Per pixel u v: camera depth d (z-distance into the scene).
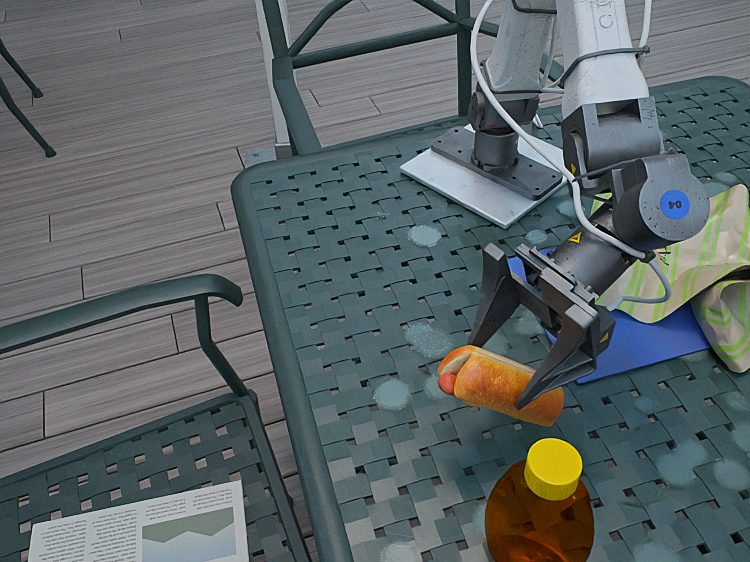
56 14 3.308
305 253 0.929
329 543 0.639
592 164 0.614
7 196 2.279
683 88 1.201
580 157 0.619
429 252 0.923
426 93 2.654
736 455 0.691
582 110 0.611
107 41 3.077
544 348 0.799
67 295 1.932
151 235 2.104
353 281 0.888
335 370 0.785
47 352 1.783
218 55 2.943
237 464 1.048
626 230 0.571
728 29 2.949
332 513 0.660
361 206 0.998
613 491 0.668
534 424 0.726
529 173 1.003
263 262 0.917
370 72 2.788
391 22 3.114
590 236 0.607
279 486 1.016
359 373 0.782
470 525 0.648
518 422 0.731
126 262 2.021
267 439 1.078
